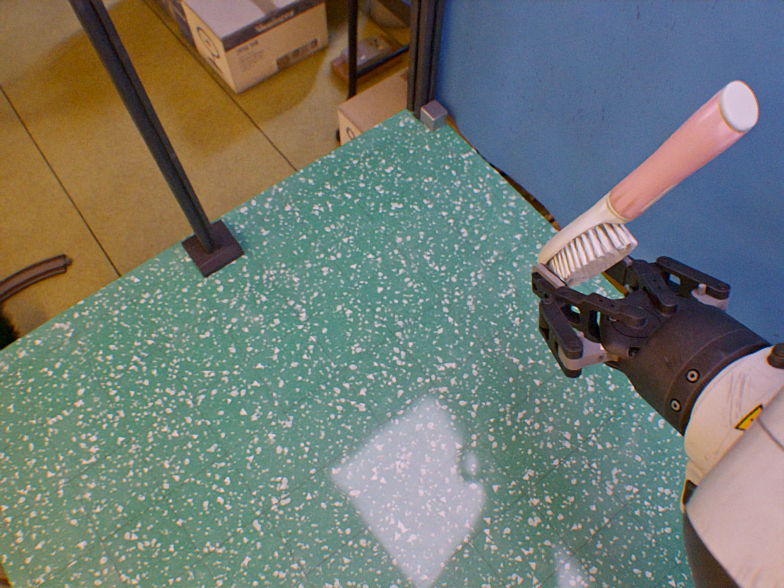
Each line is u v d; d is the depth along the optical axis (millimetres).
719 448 295
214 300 718
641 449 646
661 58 495
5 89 1912
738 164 496
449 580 587
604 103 587
